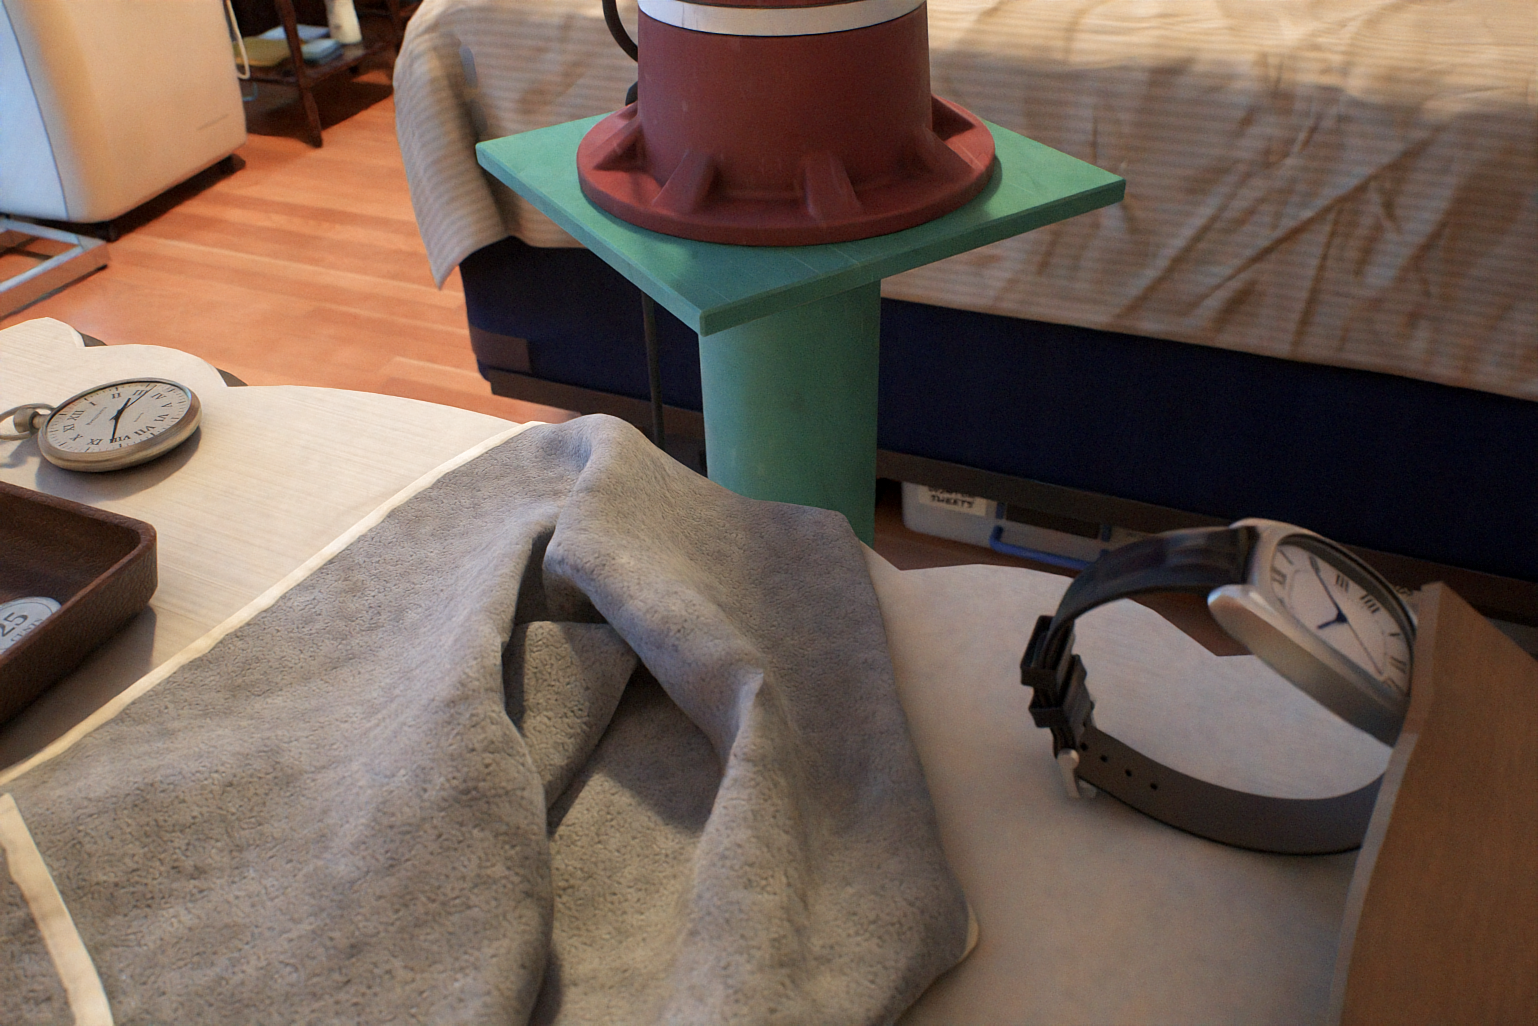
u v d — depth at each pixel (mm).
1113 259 1207
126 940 255
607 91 1321
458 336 2113
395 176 2696
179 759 290
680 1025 223
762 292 530
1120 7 1178
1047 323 1281
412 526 373
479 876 246
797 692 313
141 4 2343
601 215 598
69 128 2286
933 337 1341
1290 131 1083
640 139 616
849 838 269
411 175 1479
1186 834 278
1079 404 1320
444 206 1422
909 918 244
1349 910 219
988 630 334
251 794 282
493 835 251
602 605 304
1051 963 253
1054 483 1385
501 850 249
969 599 344
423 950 238
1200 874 270
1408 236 1091
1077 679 280
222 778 284
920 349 1355
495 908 241
